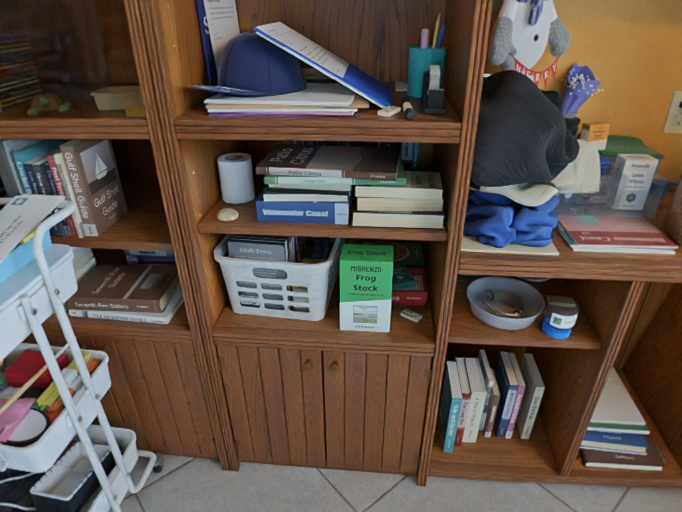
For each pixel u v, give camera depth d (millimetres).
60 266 885
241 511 1224
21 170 972
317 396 1153
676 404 1284
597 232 987
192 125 834
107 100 905
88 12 1161
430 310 1142
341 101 832
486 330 1071
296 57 914
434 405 1121
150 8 739
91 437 1242
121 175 1384
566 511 1208
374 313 1046
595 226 1013
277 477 1315
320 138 823
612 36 1128
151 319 1097
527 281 1254
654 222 1057
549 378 1334
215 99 867
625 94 1192
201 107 920
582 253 930
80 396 954
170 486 1288
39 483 1045
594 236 970
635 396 1457
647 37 1120
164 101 815
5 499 1023
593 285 1083
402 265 1210
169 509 1227
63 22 1178
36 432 889
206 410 1220
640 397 1444
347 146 1034
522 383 1232
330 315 1128
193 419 1244
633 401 1333
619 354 1540
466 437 1312
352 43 1144
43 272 826
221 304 1149
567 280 1238
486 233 930
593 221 1036
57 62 1232
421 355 1048
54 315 1133
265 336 1064
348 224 967
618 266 891
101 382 1049
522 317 1093
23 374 1009
